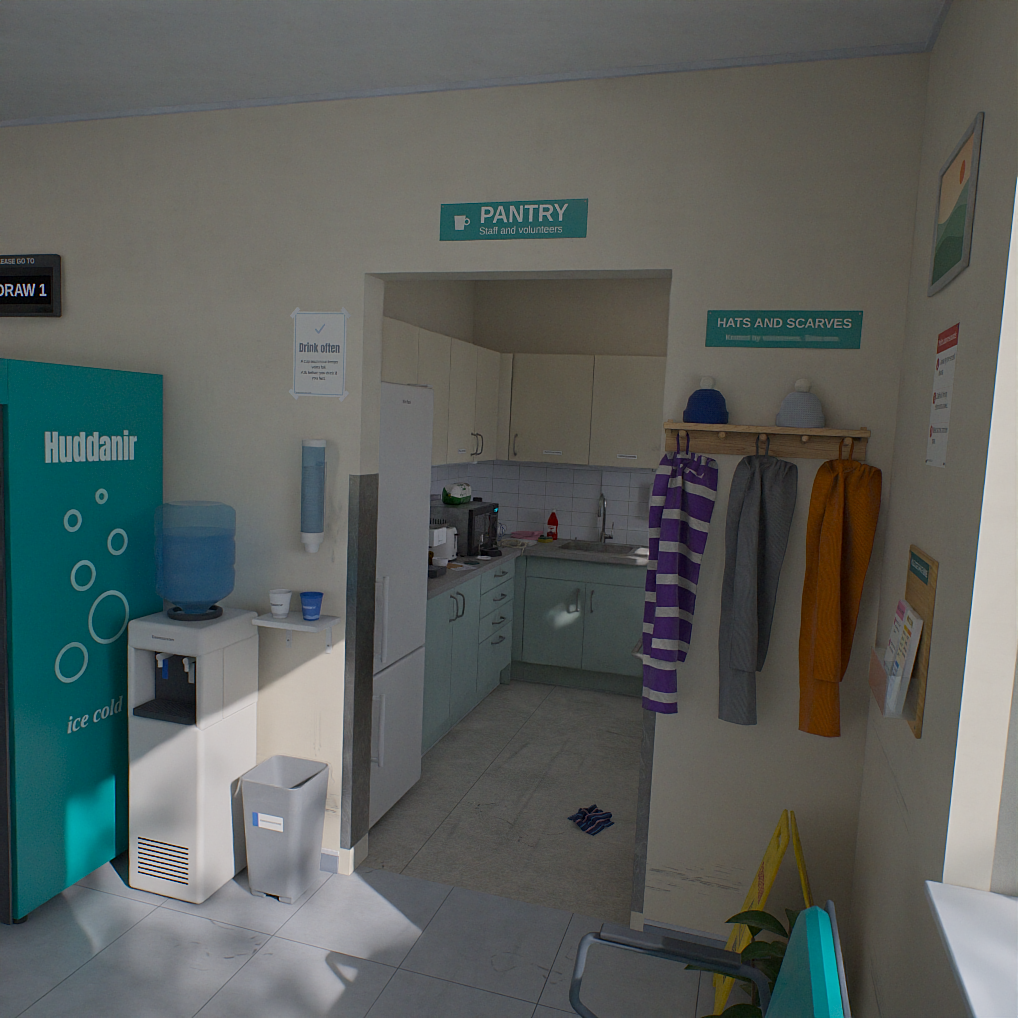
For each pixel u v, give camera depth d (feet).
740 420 8.212
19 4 7.463
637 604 16.880
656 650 8.157
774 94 7.858
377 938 8.849
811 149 7.803
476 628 15.269
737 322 8.130
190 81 9.035
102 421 9.216
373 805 10.961
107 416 9.280
